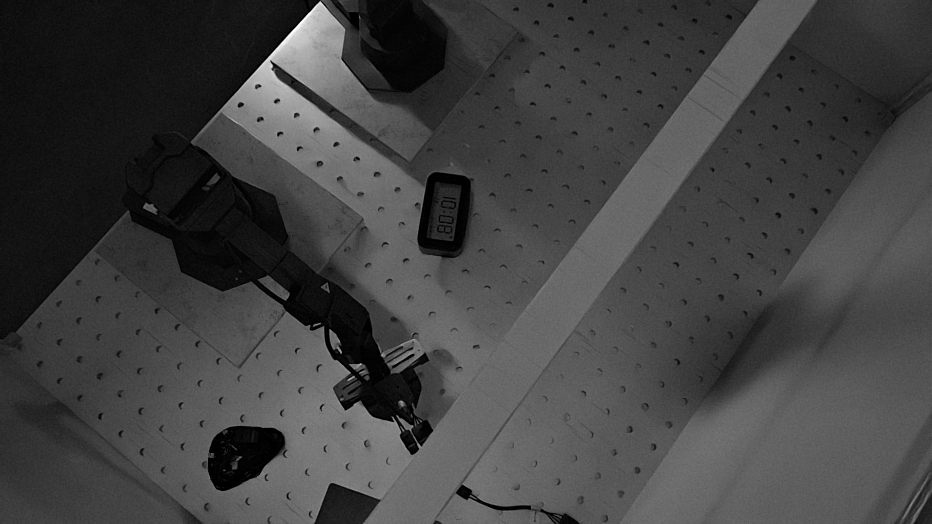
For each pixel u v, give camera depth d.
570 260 0.537
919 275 0.849
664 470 1.290
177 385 1.379
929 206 0.973
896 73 1.437
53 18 2.376
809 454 0.793
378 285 1.426
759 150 1.497
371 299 1.420
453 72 1.519
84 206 2.228
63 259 2.189
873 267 1.012
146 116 2.298
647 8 1.572
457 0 1.559
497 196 1.471
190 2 2.393
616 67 1.539
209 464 1.321
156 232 1.426
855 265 1.090
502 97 1.521
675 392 1.382
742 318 1.416
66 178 2.248
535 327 0.525
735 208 1.468
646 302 1.422
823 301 1.114
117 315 1.417
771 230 1.458
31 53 2.347
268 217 1.434
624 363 1.394
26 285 2.169
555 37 1.568
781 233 1.456
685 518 1.019
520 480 1.343
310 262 1.422
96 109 2.303
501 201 1.468
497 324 1.410
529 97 1.522
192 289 1.408
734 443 1.044
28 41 2.356
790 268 1.440
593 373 1.389
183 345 1.397
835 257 1.216
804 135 1.506
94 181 2.247
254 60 2.346
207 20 2.378
